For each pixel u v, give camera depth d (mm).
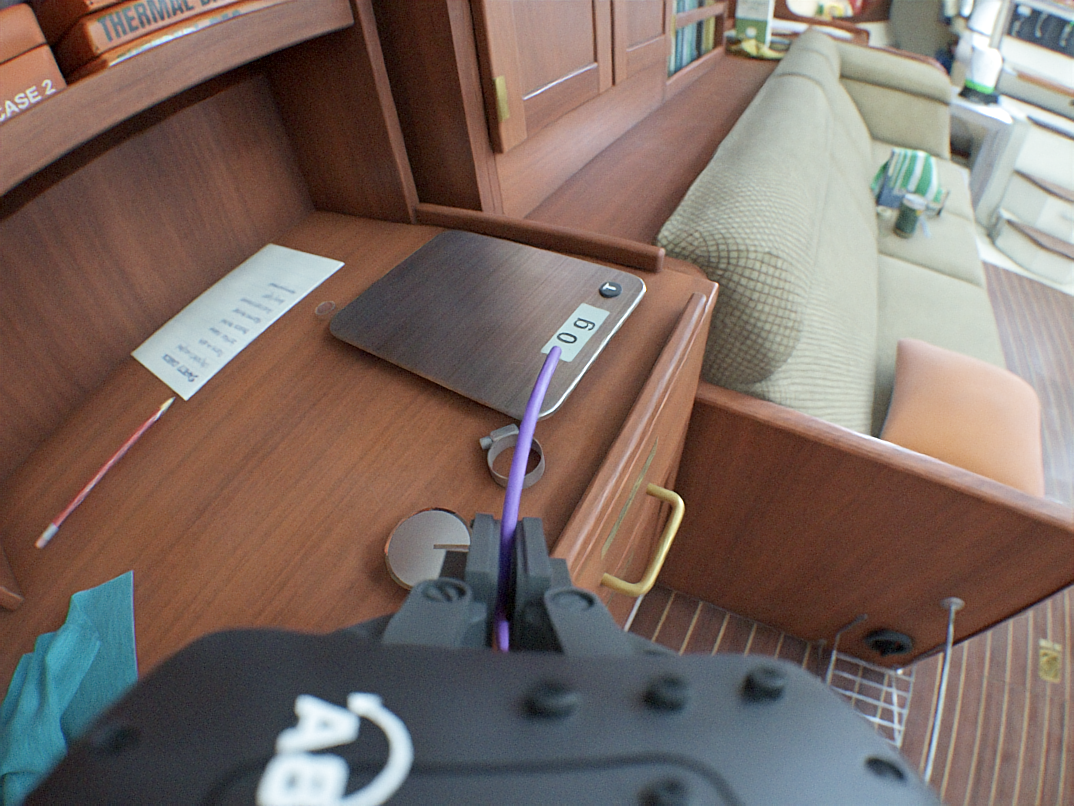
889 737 725
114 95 216
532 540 120
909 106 1488
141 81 227
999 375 625
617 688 56
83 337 367
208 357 397
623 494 297
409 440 319
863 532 570
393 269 428
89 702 195
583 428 315
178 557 265
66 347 353
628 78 713
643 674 61
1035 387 1257
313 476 304
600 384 339
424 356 346
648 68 771
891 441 642
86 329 368
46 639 210
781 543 681
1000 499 413
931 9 2683
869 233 1009
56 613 233
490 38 387
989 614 546
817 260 718
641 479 356
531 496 285
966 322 900
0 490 307
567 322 357
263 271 488
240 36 273
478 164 471
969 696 737
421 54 394
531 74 470
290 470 308
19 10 152
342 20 340
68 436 347
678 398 400
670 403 366
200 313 449
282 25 297
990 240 1871
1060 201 1511
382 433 324
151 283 419
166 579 254
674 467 577
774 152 584
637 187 626
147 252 404
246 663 50
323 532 276
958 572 525
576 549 239
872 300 874
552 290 385
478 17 372
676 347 327
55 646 202
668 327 374
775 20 2256
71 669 202
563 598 97
